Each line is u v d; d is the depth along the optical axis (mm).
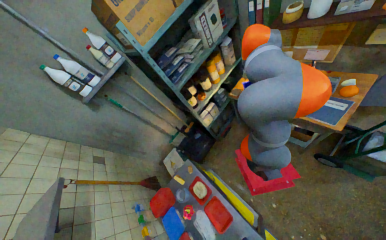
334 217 986
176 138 1743
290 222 1094
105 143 1163
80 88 782
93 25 762
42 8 621
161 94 1318
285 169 811
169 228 828
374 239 856
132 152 1424
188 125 1817
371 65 707
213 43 917
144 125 1359
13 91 680
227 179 1535
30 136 777
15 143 679
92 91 815
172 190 1034
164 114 1476
